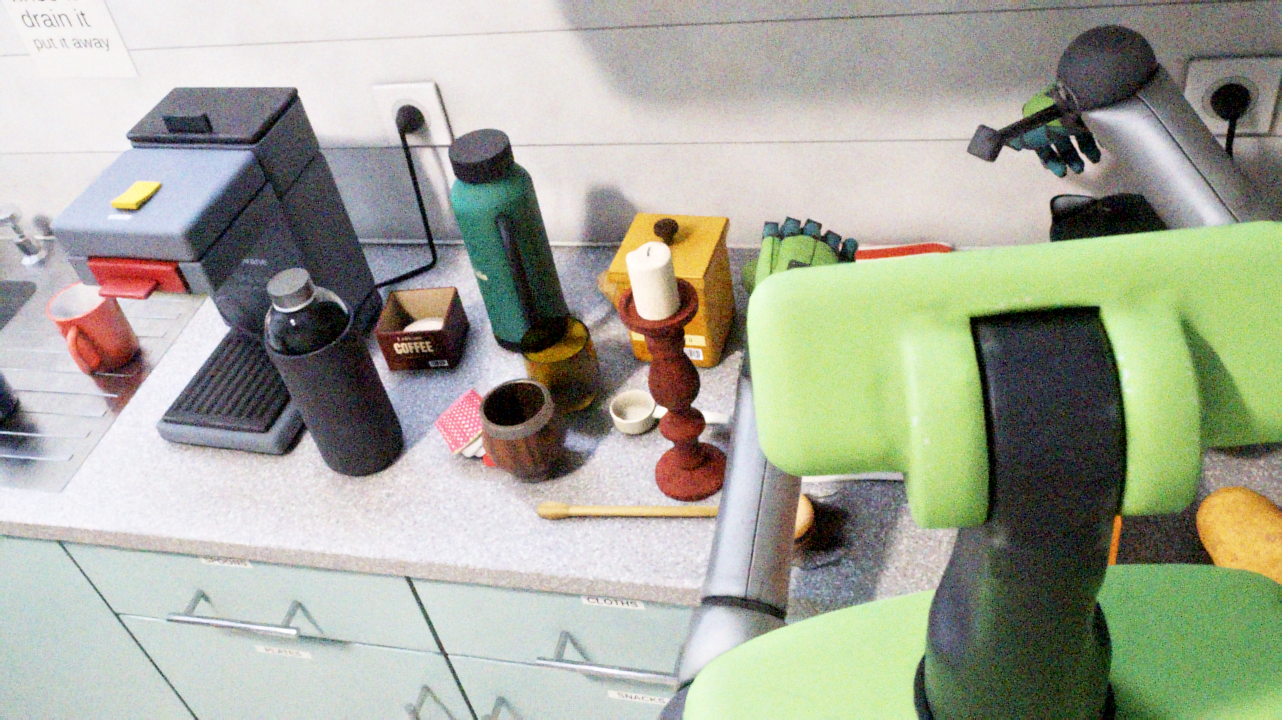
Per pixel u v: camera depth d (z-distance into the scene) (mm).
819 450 382
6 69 1557
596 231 1506
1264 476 1081
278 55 1434
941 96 1260
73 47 1501
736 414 1015
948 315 373
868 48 1242
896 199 1364
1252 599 512
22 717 1785
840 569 1085
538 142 1431
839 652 528
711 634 915
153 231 1147
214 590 1363
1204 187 884
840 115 1306
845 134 1321
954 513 368
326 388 1187
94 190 1221
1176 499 358
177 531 1269
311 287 1154
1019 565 384
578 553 1152
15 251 1759
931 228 1380
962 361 360
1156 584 525
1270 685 482
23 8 1477
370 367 1223
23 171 1685
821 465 385
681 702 884
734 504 969
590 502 1198
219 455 1347
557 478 1230
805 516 1109
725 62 1294
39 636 1568
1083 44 925
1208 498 1014
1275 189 1242
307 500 1270
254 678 1498
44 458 1392
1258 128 1191
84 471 1367
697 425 1141
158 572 1366
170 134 1259
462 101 1416
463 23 1340
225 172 1201
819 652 529
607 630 1218
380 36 1380
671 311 1037
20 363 1542
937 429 356
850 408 379
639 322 1033
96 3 1444
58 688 1674
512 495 1223
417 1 1335
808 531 1105
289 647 1416
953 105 1264
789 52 1268
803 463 386
